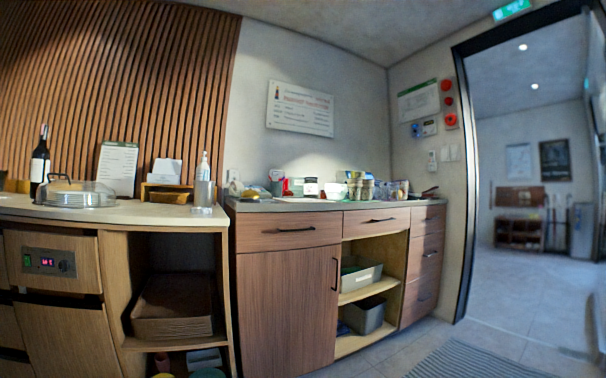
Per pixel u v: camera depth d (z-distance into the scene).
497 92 2.345
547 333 0.757
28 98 0.622
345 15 1.277
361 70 1.767
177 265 1.008
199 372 0.677
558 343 0.639
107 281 0.444
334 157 1.571
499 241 2.927
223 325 0.685
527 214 2.576
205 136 1.168
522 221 2.631
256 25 1.322
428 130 1.503
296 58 1.463
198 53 1.149
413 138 1.650
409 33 1.380
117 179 0.863
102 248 0.449
